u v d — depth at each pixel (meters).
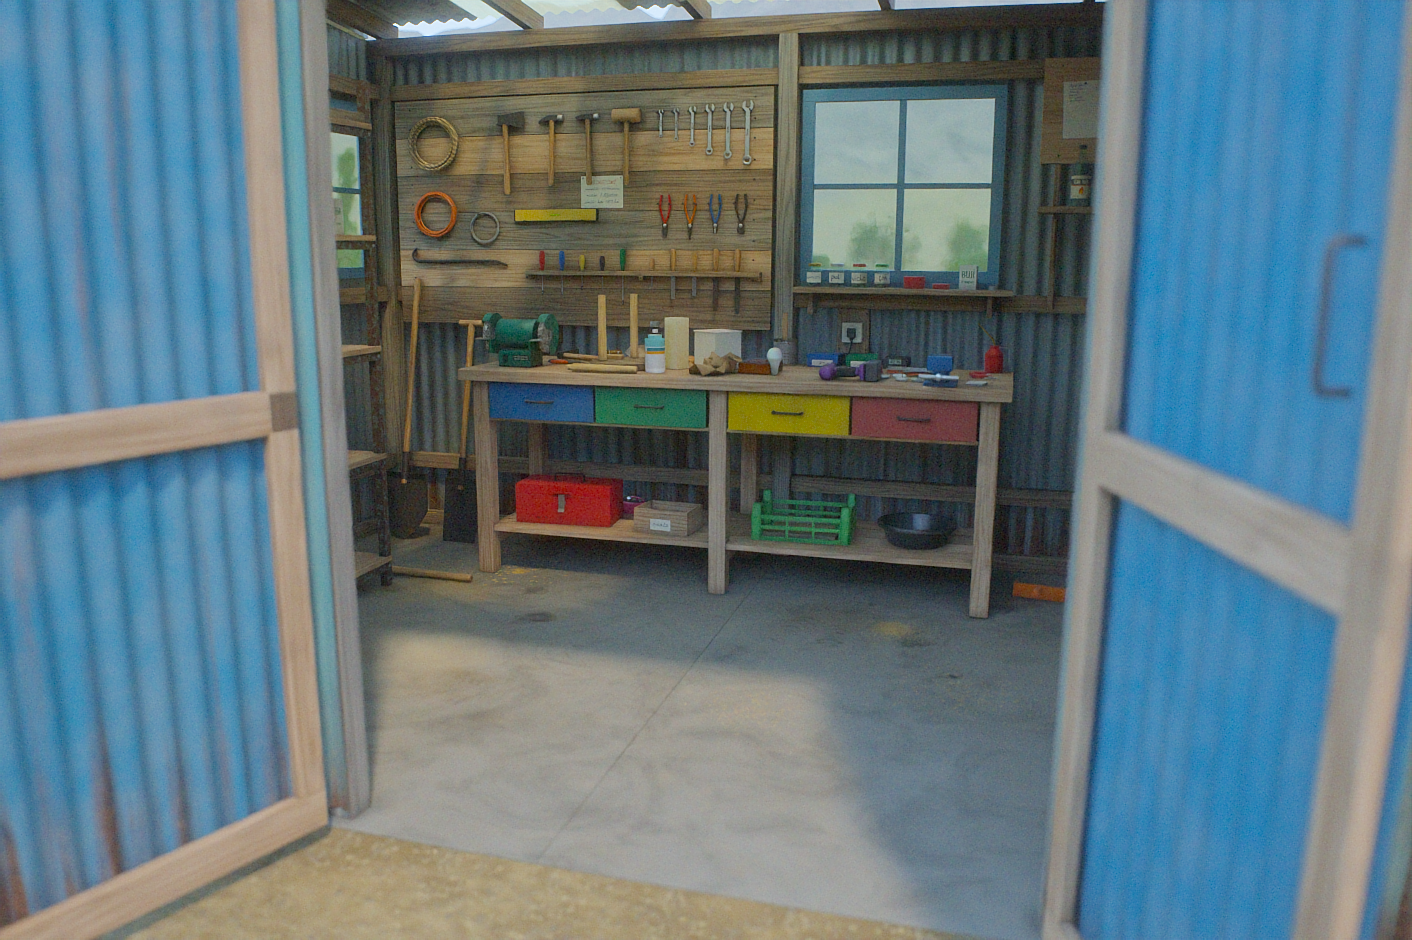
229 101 2.150
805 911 2.272
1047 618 4.105
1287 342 1.340
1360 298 1.186
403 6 4.862
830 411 4.110
